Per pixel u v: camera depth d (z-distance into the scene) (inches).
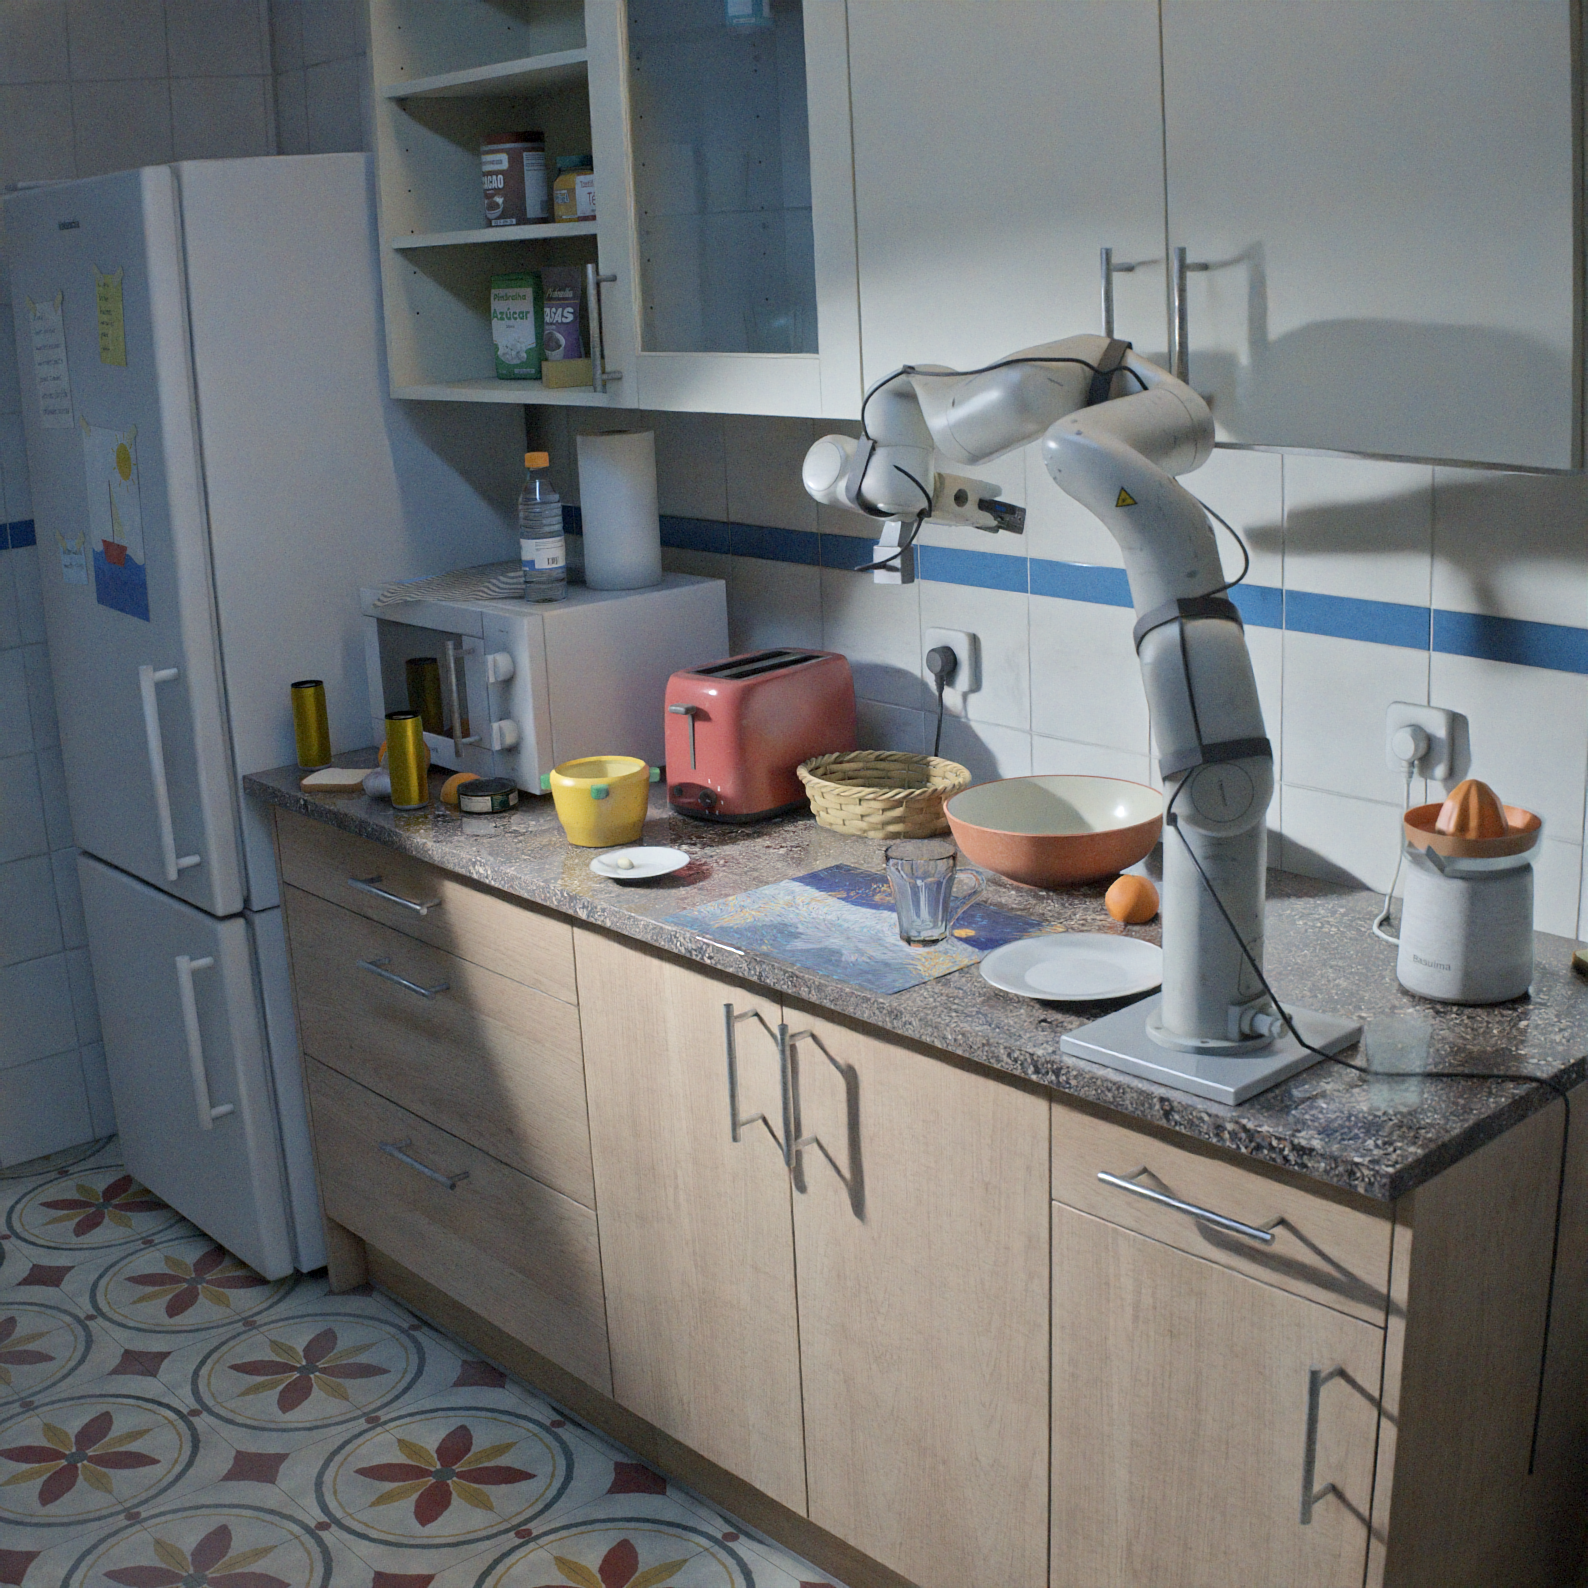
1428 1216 68.51
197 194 117.97
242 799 126.83
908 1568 93.34
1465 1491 74.66
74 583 134.48
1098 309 82.92
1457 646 88.52
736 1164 96.92
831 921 93.90
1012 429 76.39
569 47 125.28
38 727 152.04
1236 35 74.90
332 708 129.94
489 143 122.20
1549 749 86.01
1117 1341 79.90
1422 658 90.03
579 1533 108.07
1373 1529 71.61
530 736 114.78
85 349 126.08
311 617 127.90
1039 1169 81.36
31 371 133.73
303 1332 130.20
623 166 104.00
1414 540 89.10
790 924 93.76
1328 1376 70.91
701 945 92.71
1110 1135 78.02
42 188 127.39
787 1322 96.48
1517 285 68.54
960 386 78.67
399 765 115.09
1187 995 75.57
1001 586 108.70
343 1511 110.47
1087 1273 80.44
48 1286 136.64
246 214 120.26
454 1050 115.33
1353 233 73.09
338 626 129.26
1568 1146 74.84
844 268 93.50
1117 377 76.50
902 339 91.68
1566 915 86.92
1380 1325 69.75
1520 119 66.96
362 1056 124.32
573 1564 105.32
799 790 111.60
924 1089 85.65
